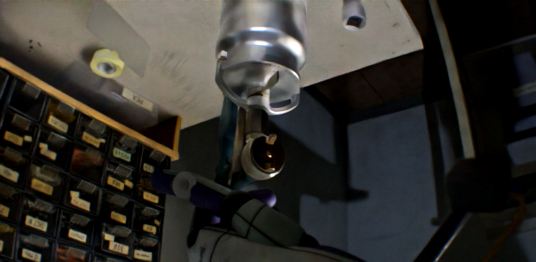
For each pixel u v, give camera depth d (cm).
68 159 56.9
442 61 180.4
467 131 114.5
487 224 146.9
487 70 150.7
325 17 54.0
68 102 58.1
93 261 55.9
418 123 200.7
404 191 191.4
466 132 114.6
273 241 21.0
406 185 191.9
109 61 60.3
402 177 194.9
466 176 14.2
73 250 53.6
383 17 53.2
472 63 147.7
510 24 151.0
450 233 15.5
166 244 106.2
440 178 182.5
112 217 60.8
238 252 21.0
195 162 124.2
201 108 77.0
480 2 142.5
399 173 196.7
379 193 199.0
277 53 39.2
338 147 213.8
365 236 194.0
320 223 179.1
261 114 39.2
